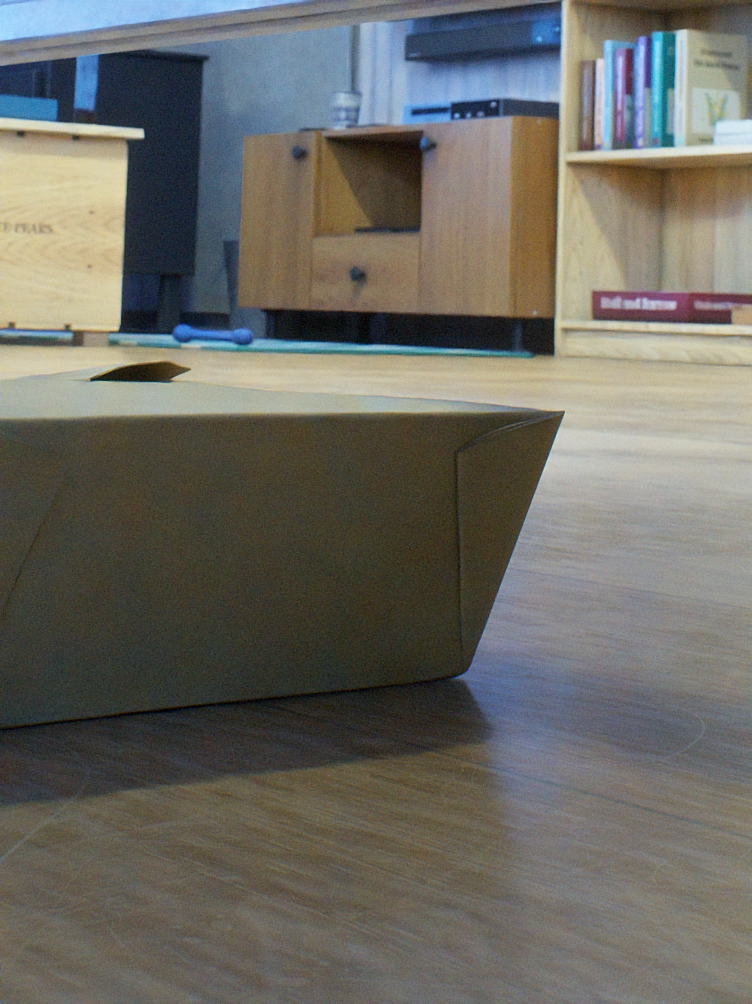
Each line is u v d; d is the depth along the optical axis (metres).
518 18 5.857
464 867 0.371
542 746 0.478
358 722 0.499
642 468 1.380
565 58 5.222
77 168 4.507
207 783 0.430
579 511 1.060
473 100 5.419
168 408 0.507
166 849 0.377
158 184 6.231
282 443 0.512
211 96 6.877
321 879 0.360
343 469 0.525
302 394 0.582
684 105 4.966
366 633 0.539
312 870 0.366
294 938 0.326
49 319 4.451
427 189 5.394
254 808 0.410
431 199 5.379
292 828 0.395
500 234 5.171
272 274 5.865
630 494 1.172
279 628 0.521
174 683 0.504
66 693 0.485
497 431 0.552
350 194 5.806
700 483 1.269
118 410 0.494
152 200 6.217
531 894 0.355
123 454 0.485
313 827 0.396
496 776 0.445
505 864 0.374
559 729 0.498
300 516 0.519
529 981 0.309
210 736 0.477
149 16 0.854
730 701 0.543
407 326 6.091
